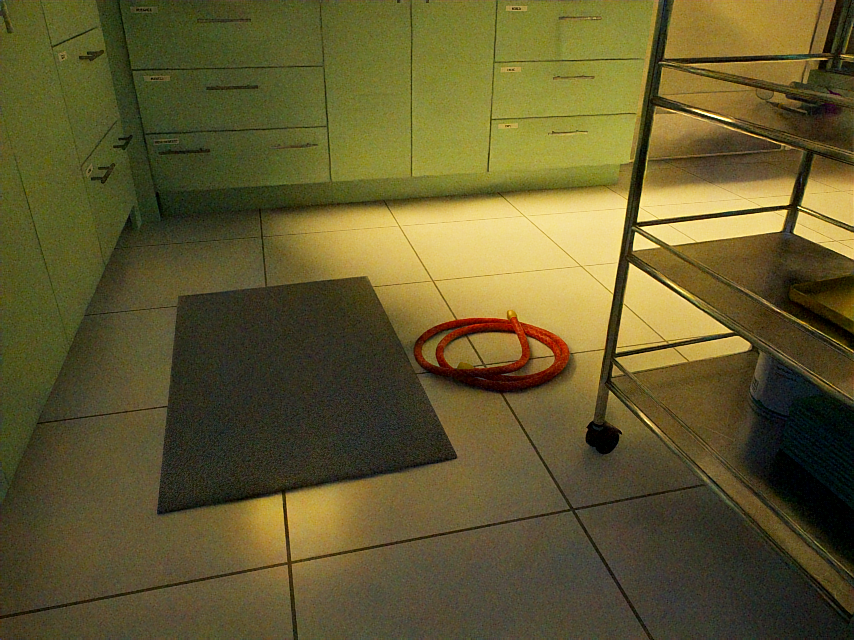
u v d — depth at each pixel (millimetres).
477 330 1572
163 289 1767
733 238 1065
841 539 805
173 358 1447
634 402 1055
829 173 2846
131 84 2024
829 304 848
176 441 1196
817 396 925
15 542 993
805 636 867
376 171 2333
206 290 1765
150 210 2210
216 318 1612
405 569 956
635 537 1015
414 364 1448
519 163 2454
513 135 2398
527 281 1836
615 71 2383
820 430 877
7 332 1007
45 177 1263
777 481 895
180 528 1021
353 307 1672
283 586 928
